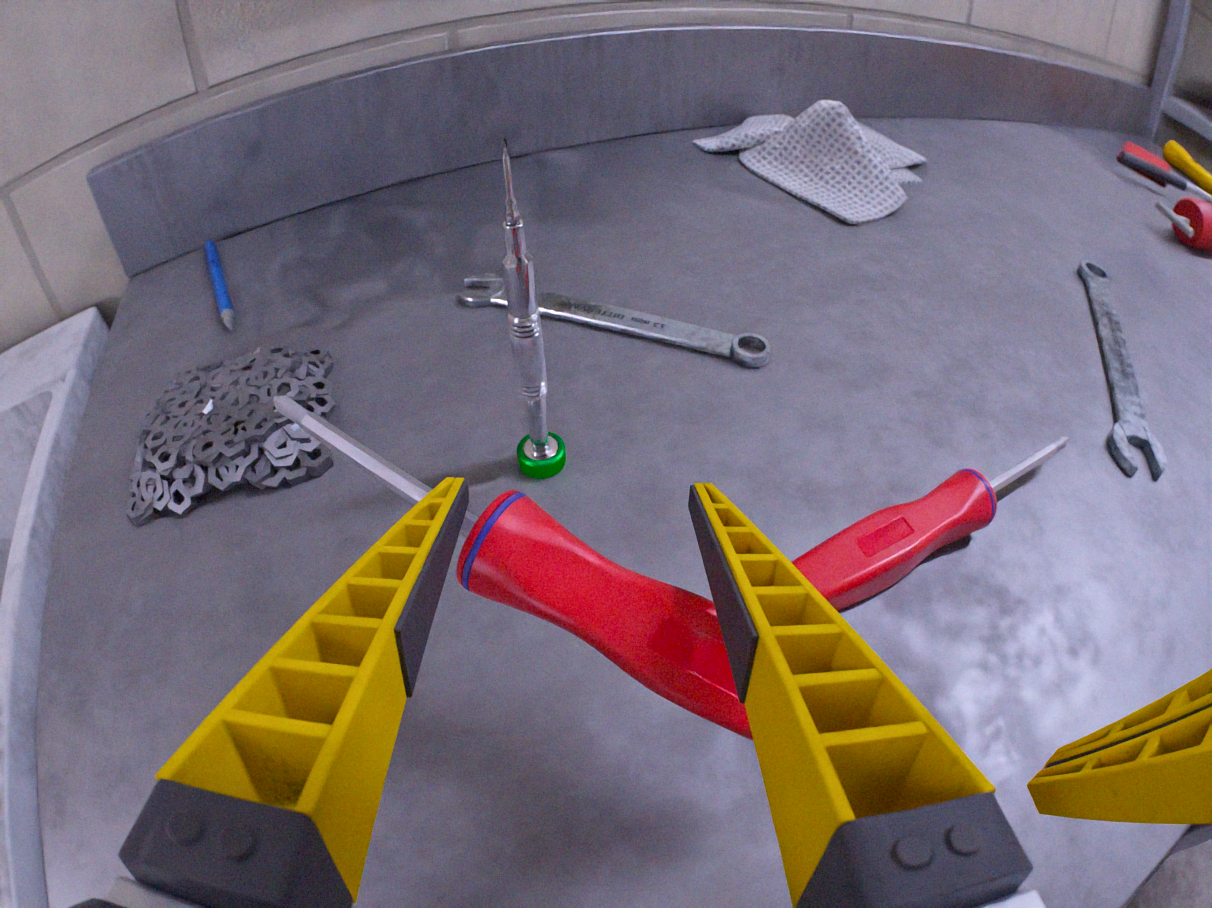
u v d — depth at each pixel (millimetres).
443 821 170
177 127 376
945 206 441
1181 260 429
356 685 76
